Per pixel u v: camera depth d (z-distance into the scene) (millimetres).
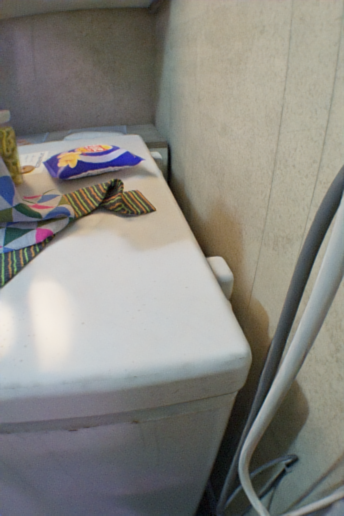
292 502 344
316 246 97
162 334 236
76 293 272
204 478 385
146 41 927
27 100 952
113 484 330
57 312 251
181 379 216
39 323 240
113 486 335
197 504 498
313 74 238
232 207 482
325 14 199
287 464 346
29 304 257
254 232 415
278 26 269
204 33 480
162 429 257
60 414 214
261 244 400
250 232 427
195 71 565
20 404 198
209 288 281
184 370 215
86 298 267
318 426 291
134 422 240
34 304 258
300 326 82
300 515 178
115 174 527
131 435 254
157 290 278
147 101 1054
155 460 301
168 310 257
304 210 293
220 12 397
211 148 541
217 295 275
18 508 356
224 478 681
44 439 233
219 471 724
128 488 350
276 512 392
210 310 258
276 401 103
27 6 659
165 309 258
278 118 311
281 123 307
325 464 276
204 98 538
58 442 240
